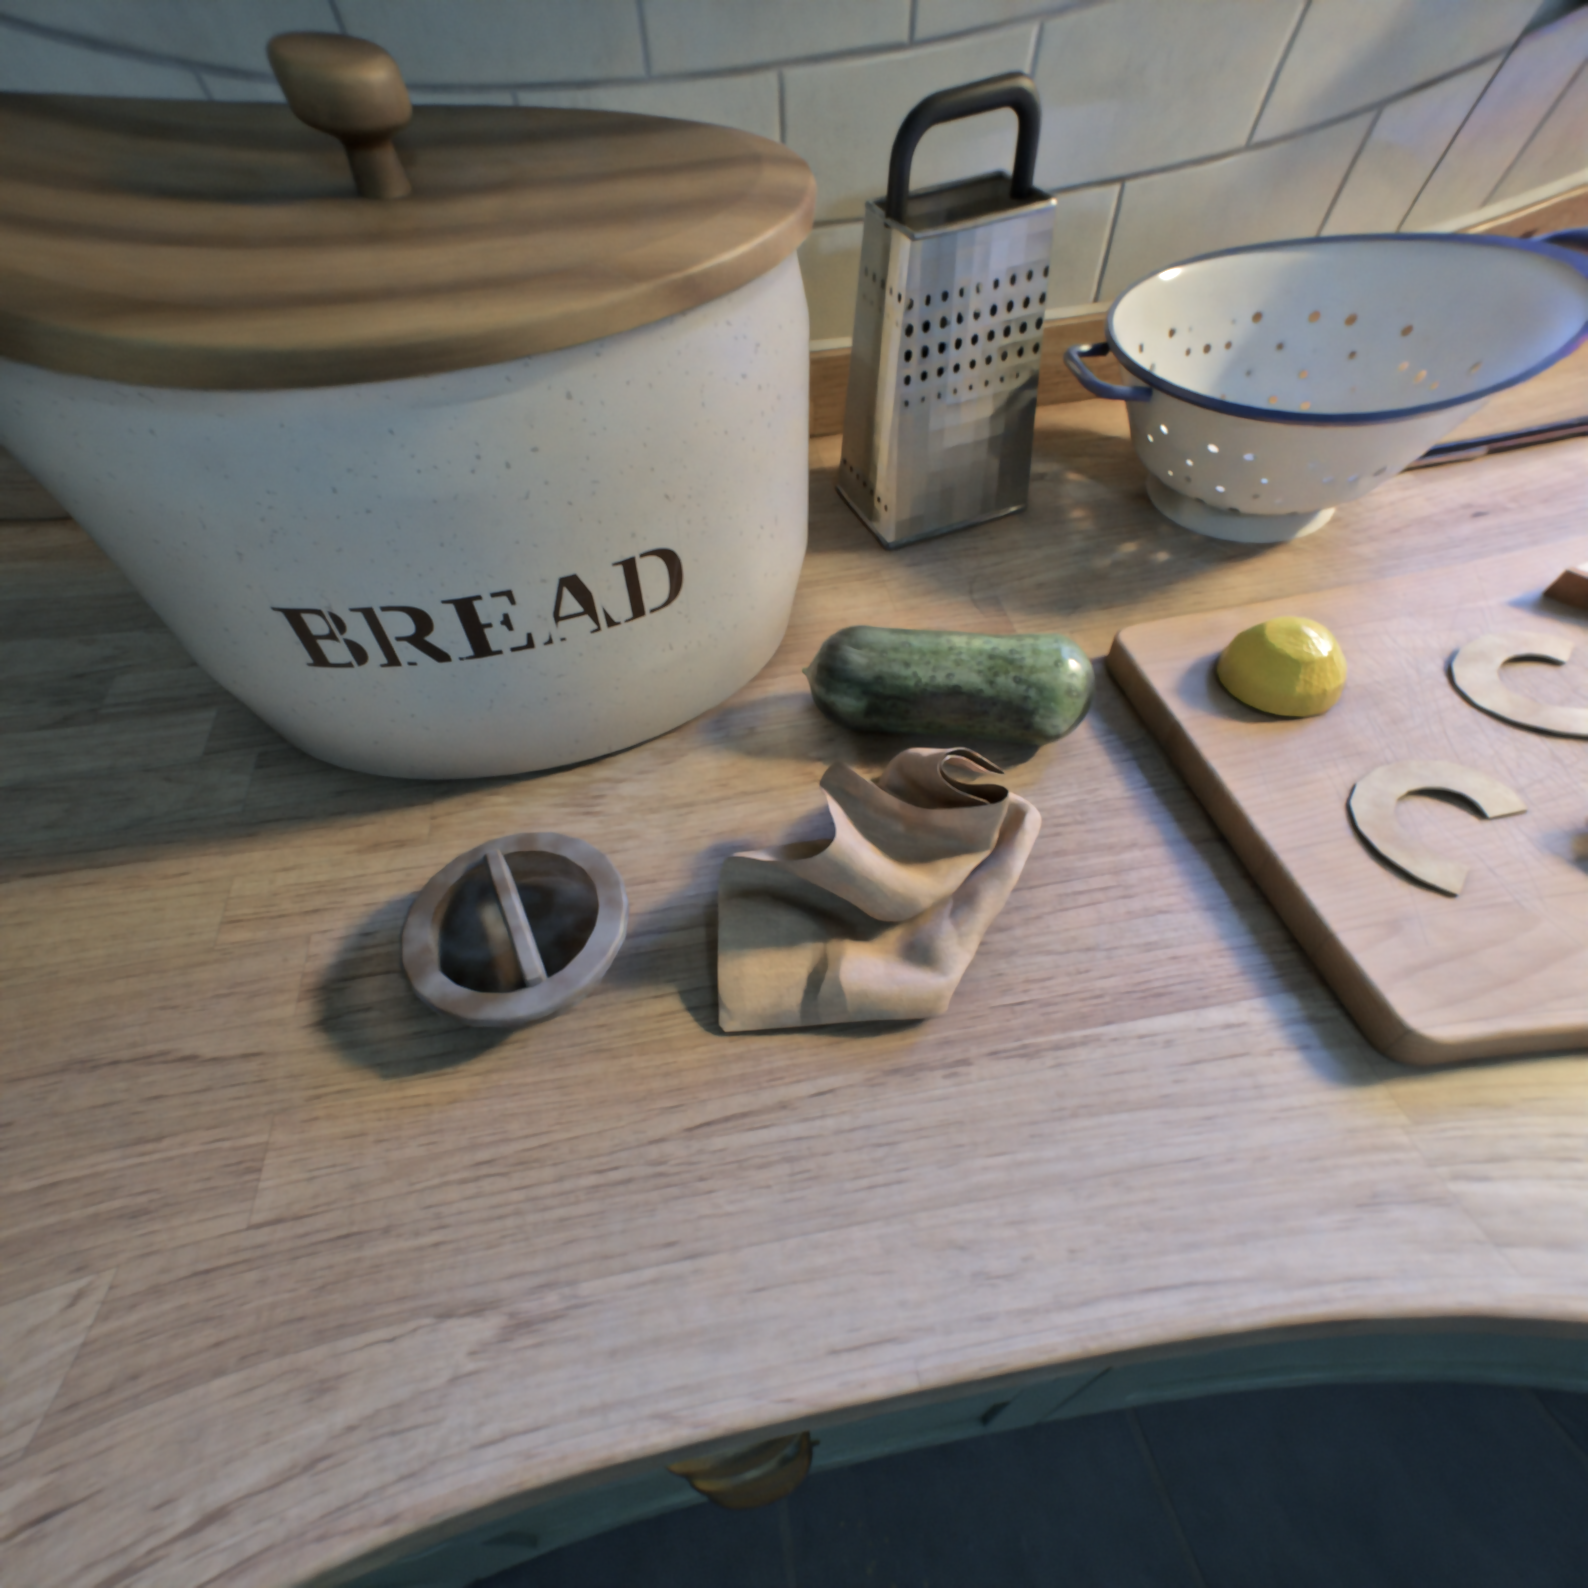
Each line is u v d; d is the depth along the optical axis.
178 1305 0.318
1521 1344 0.812
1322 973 0.372
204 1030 0.383
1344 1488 1.008
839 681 0.448
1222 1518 0.989
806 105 0.541
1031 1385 0.688
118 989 0.399
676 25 0.509
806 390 0.422
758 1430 0.290
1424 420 0.472
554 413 0.327
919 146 0.565
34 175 0.345
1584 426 0.606
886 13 0.522
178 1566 0.282
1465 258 0.560
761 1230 0.321
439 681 0.399
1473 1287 0.306
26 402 0.327
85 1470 0.297
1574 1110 0.341
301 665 0.394
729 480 0.388
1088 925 0.395
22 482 0.624
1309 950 0.377
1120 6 0.545
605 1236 0.322
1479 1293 0.305
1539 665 0.454
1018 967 0.383
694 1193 0.330
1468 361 0.546
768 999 0.367
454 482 0.331
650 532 0.378
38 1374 0.313
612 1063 0.364
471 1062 0.367
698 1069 0.360
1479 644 0.459
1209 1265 0.308
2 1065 0.380
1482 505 0.578
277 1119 0.356
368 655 0.385
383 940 0.408
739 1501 0.689
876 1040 0.365
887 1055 0.360
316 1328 0.310
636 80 0.521
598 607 0.391
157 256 0.315
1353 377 0.598
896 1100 0.348
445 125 0.412
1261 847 0.395
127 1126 0.359
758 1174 0.333
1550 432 0.606
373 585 0.357
